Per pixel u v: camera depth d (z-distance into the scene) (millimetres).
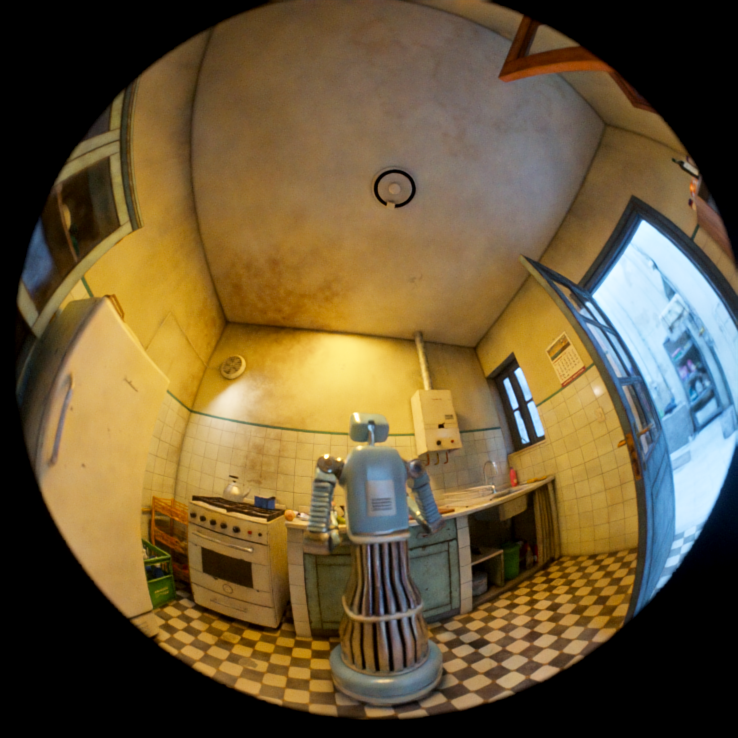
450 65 384
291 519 869
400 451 1803
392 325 2488
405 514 622
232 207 1193
